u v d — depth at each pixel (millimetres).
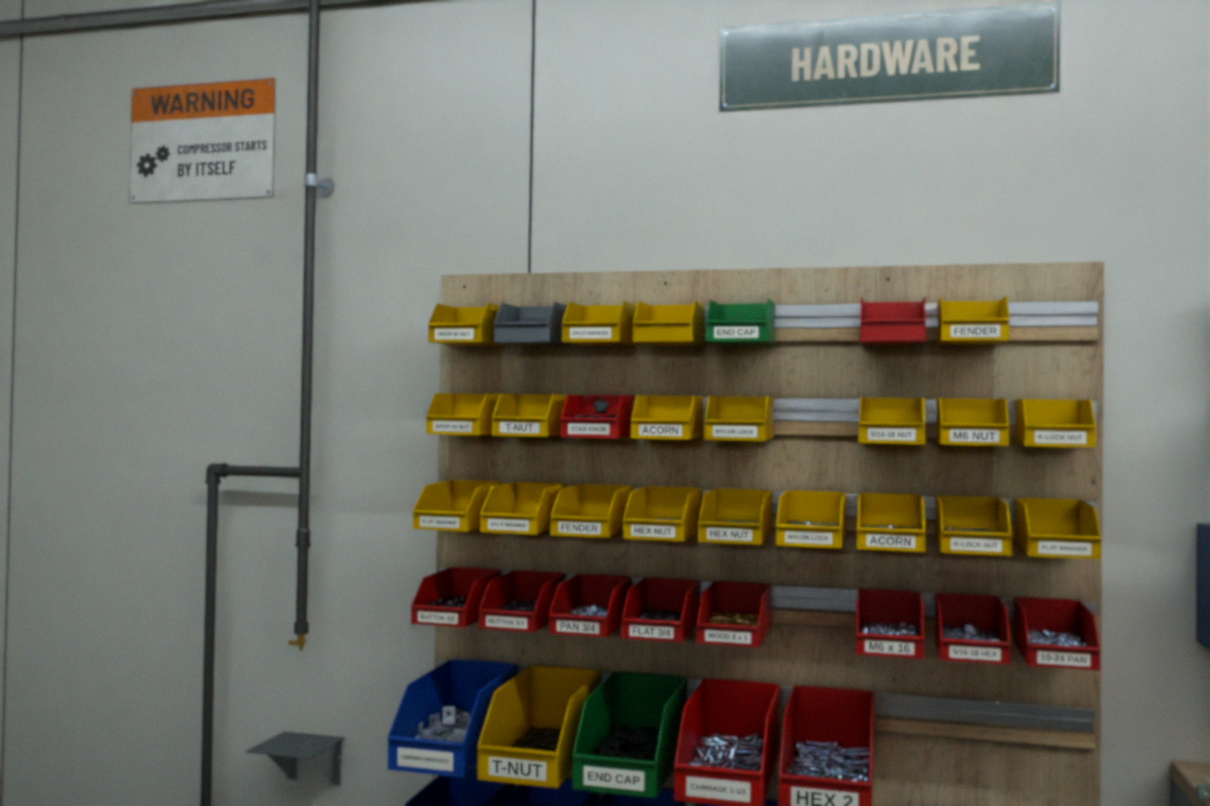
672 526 1789
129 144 2323
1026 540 1671
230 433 2244
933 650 1863
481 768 1771
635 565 1999
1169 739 1784
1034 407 1815
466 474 2088
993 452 1846
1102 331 1806
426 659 2122
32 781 2348
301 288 2210
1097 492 1803
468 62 2129
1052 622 1801
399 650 2137
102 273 2332
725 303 1968
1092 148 1835
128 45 2329
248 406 2235
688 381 1982
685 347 1985
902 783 1871
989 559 1843
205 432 2259
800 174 1959
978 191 1880
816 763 1777
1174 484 1791
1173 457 1793
